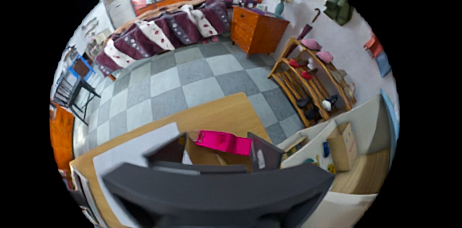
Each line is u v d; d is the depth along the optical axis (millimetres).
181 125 133
